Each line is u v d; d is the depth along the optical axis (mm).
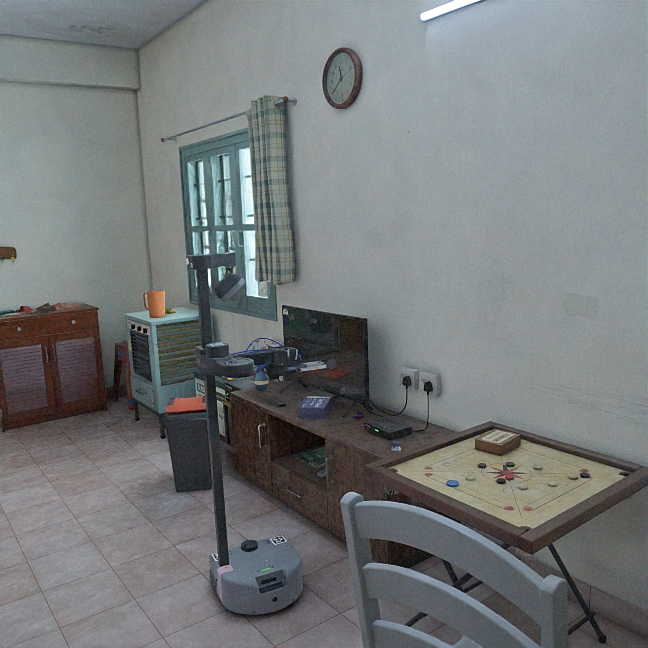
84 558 2840
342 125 3149
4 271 4886
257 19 3653
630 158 1987
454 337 2722
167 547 2920
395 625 1185
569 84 2122
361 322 2961
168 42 4692
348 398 3127
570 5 2076
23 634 2301
